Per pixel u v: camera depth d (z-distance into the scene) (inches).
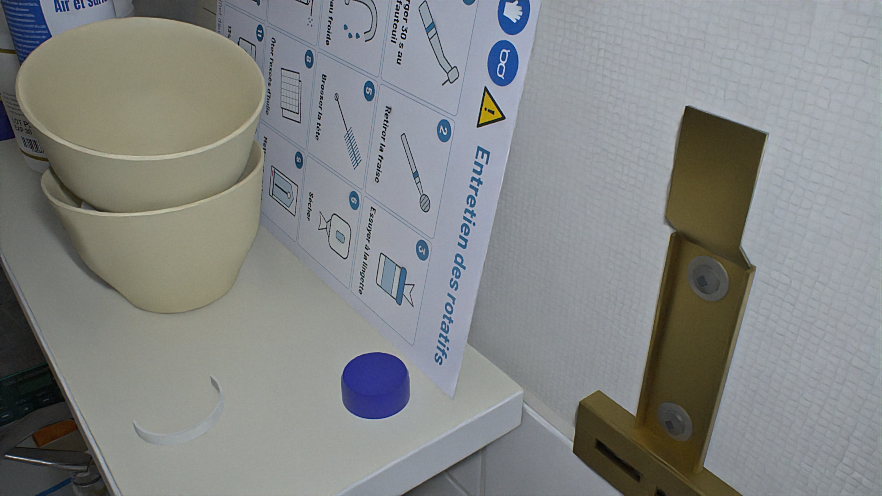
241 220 15.53
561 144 12.02
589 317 12.84
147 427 13.61
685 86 9.79
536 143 12.50
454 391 14.16
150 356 15.26
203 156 13.53
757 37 8.78
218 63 16.04
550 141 12.21
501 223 14.01
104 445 13.24
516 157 13.03
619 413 12.74
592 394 13.14
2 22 19.21
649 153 10.63
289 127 17.81
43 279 17.56
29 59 14.08
